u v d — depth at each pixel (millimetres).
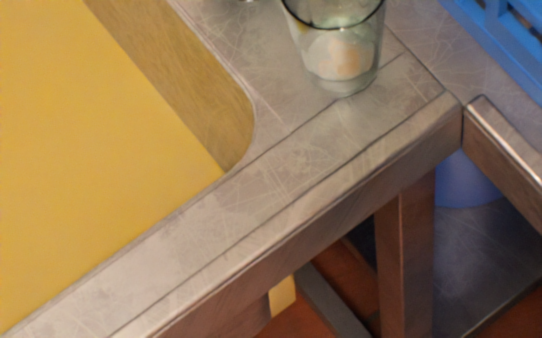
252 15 1088
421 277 1302
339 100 1051
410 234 1203
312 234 1031
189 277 995
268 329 1919
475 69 1053
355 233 1715
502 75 1049
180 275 1004
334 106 1049
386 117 1042
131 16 1228
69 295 1005
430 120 1029
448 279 1681
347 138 1038
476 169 1584
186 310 988
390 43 1068
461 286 1676
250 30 1082
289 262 1041
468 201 1691
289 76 1063
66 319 997
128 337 979
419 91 1049
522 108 1036
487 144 1038
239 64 1071
